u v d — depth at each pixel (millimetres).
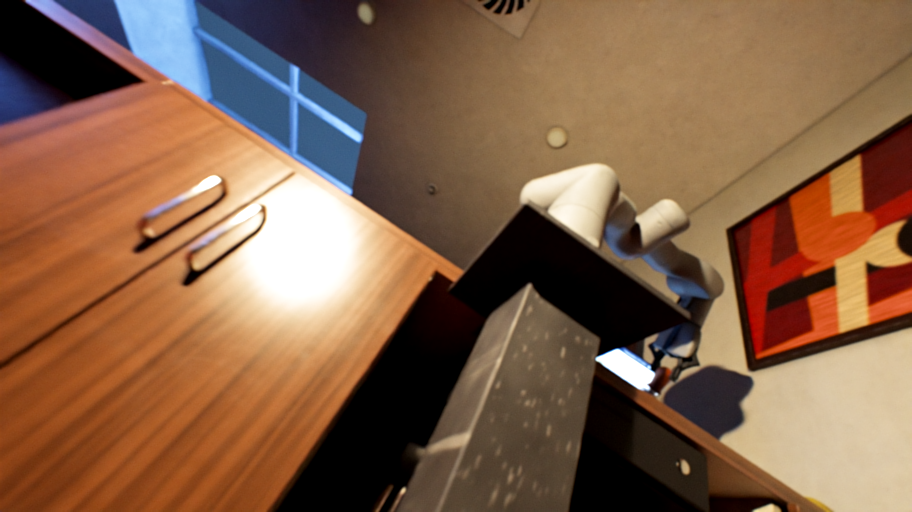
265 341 438
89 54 640
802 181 1624
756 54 1748
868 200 1303
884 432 908
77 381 355
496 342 362
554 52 2121
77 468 322
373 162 3359
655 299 374
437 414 764
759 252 1622
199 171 538
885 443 894
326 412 419
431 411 773
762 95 1838
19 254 397
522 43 2164
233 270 473
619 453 551
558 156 2528
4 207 417
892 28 1515
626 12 1859
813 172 1638
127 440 344
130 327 396
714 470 649
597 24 1945
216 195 526
